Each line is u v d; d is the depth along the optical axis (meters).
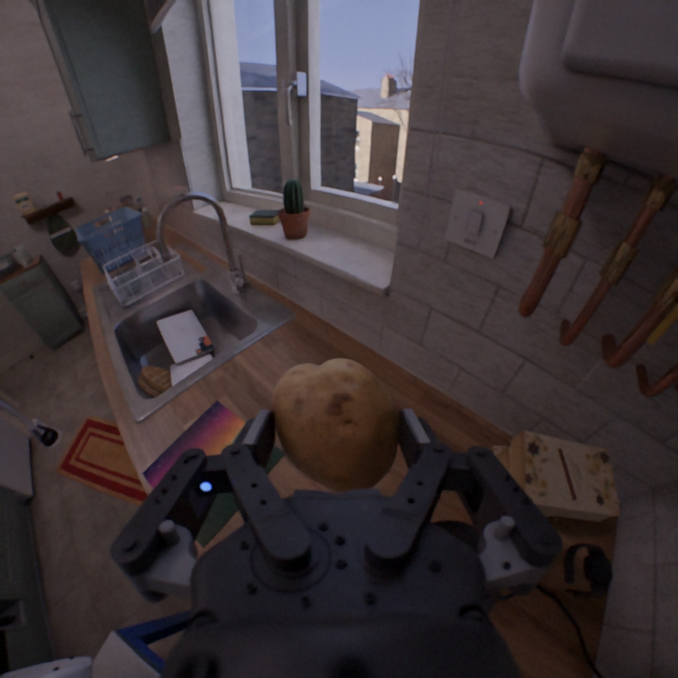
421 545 0.062
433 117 0.293
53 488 0.983
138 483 1.109
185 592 0.050
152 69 0.606
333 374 0.140
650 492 0.290
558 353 0.347
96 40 0.434
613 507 0.234
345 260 0.606
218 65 0.641
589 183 0.170
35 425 1.079
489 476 0.086
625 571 0.243
